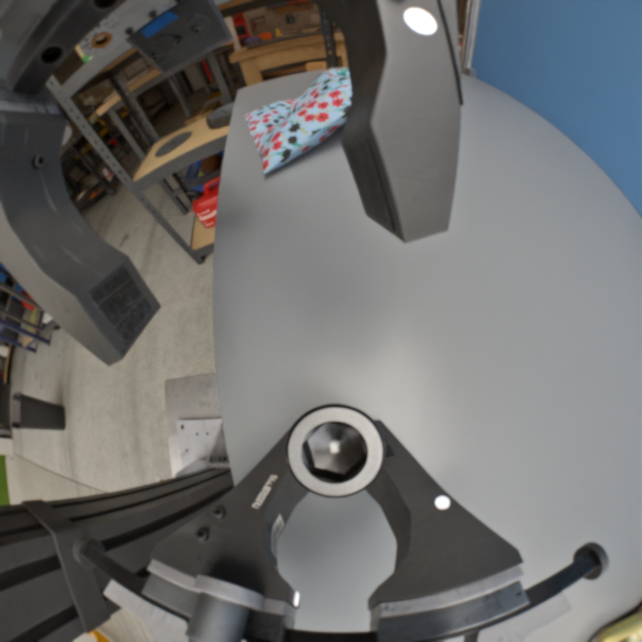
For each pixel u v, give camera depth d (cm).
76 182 278.0
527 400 10.2
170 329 99.7
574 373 9.8
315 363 13.2
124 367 96.4
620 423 6.9
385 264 14.9
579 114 15.3
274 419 12.3
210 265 109.6
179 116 264.0
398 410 11.6
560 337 11.0
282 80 38.4
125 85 42.4
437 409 11.3
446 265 14.3
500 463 9.3
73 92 20.4
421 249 14.9
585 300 11.3
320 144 21.6
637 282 10.0
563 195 15.5
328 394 12.5
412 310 13.5
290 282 15.4
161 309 105.1
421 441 10.8
